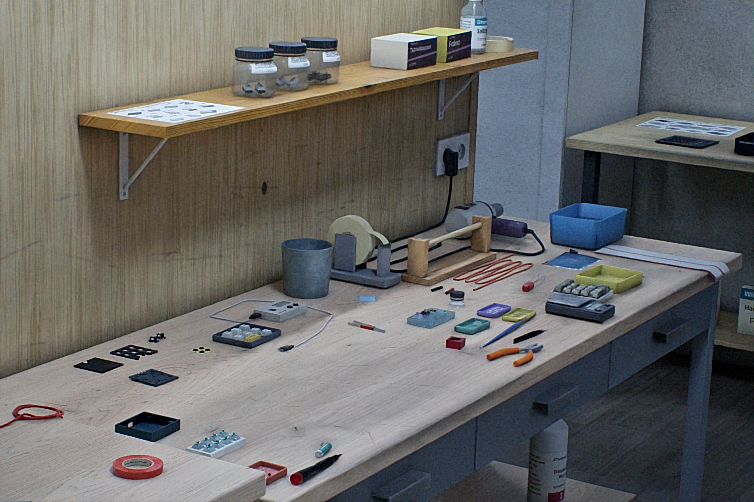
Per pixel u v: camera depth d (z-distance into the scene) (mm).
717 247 5815
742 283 5793
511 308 3449
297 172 3617
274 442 2664
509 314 3386
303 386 2931
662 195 5884
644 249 3973
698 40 5715
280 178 3566
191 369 3000
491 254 3818
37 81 2899
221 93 3270
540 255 3884
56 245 3003
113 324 3171
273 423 2747
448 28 3908
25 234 2931
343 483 2564
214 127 3021
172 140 3237
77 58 2975
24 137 2893
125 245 3166
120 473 2338
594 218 4096
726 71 5685
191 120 2970
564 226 3959
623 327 3413
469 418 2890
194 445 2608
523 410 3155
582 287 3529
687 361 5866
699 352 3994
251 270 3527
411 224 4066
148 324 3261
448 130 4151
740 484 4773
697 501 4085
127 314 3202
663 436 5131
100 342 3147
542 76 5389
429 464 2869
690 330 3848
